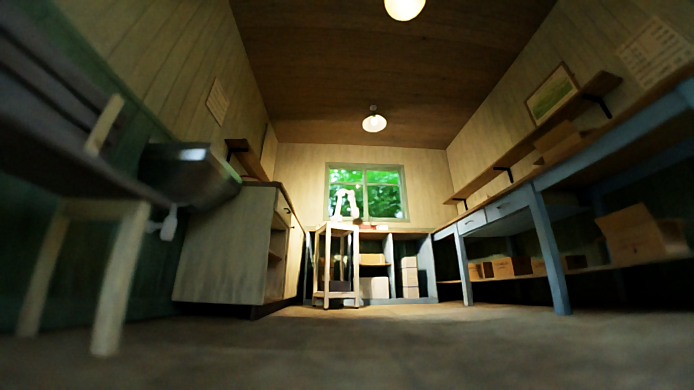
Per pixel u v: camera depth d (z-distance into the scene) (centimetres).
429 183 343.0
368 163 348.9
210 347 63.7
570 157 101.7
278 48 206.0
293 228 189.6
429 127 316.7
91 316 69.8
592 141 88.3
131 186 52.1
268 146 302.3
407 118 300.3
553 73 163.3
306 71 231.9
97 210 56.2
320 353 64.4
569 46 145.1
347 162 347.5
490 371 44.9
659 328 48.2
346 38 197.6
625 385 26.7
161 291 110.4
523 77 198.6
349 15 177.7
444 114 290.6
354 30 190.3
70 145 35.8
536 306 150.2
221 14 154.7
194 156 97.0
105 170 44.4
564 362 42.9
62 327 58.2
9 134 28.1
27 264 49.8
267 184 144.9
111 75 75.3
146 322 91.3
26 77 43.2
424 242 275.4
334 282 197.1
